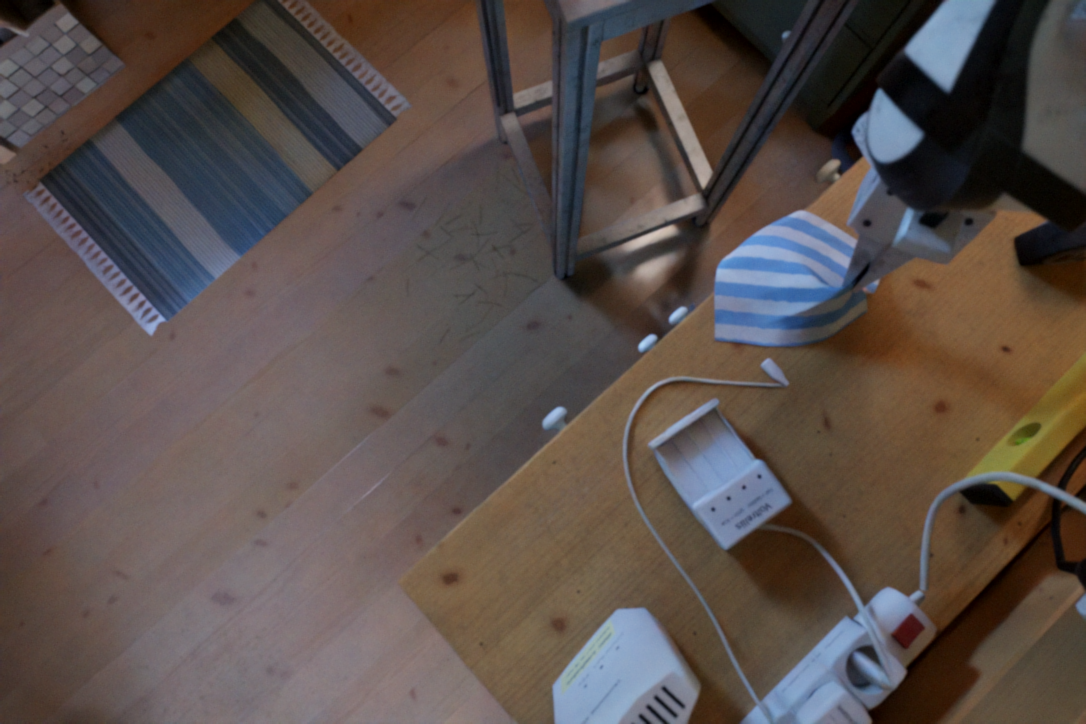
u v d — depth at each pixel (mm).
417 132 1570
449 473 1450
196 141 1562
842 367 654
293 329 1500
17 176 1558
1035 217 676
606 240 1384
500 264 1521
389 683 1386
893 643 577
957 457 640
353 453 1458
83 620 1407
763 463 605
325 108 1574
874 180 514
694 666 612
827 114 1491
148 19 1617
